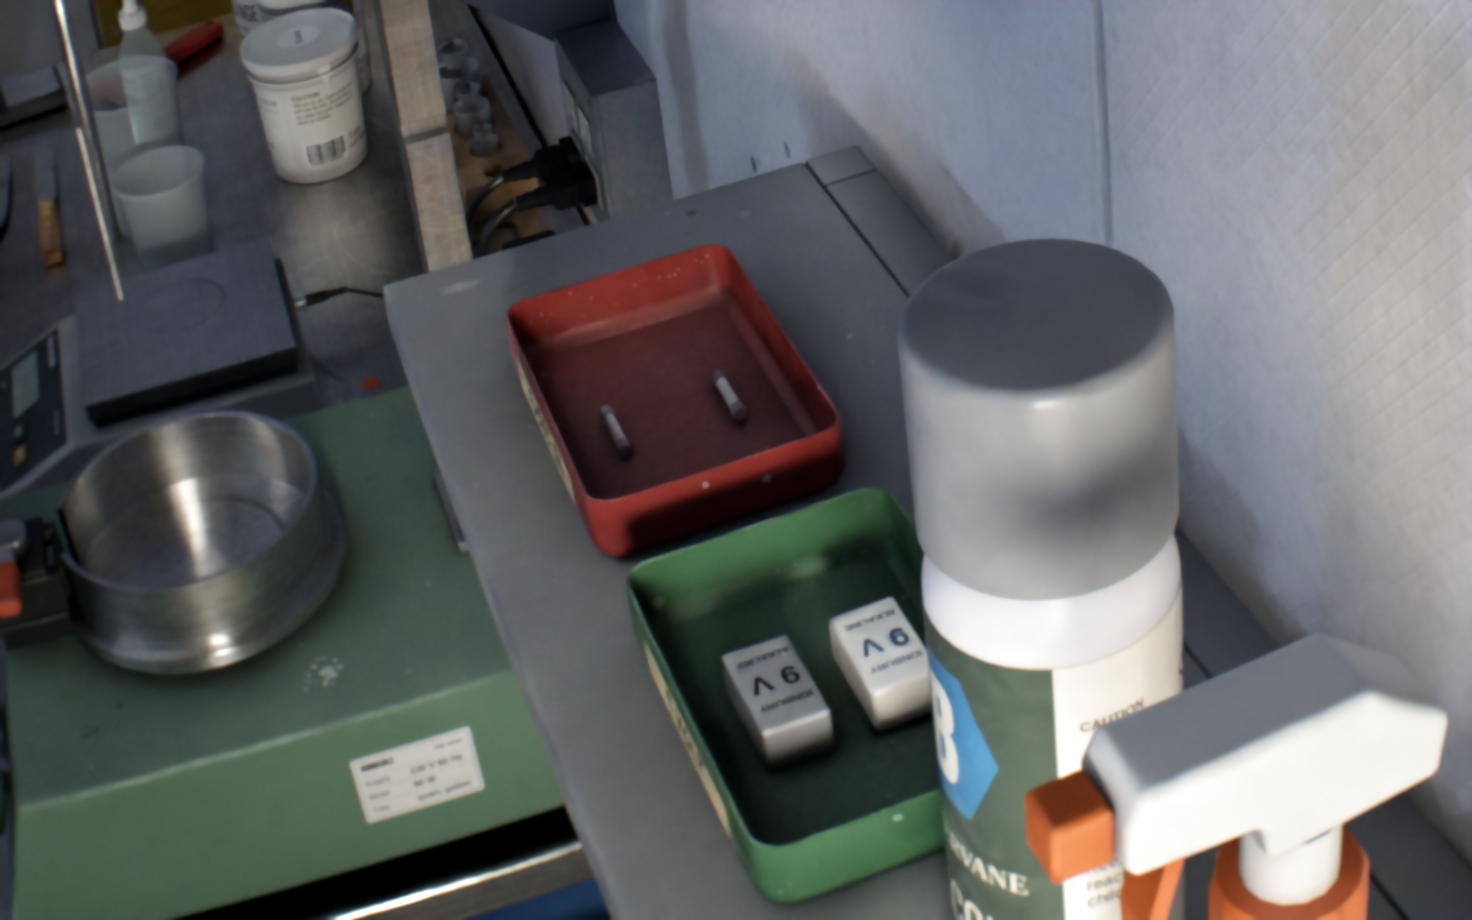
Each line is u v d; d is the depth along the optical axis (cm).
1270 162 72.7
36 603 130.2
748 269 103.6
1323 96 68.3
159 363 171.5
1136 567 50.3
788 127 130.4
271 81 210.9
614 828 71.6
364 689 127.8
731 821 69.0
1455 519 65.1
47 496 147.9
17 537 130.5
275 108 212.2
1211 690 41.2
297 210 210.8
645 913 67.9
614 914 69.3
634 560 84.9
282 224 208.5
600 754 75.0
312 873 127.9
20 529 131.3
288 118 212.2
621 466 90.1
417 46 130.6
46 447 167.9
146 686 128.8
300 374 173.2
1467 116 60.3
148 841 122.7
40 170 221.8
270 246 187.2
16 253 208.0
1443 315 63.7
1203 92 76.5
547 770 132.0
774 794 72.1
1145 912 41.0
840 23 116.0
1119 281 51.5
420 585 136.7
